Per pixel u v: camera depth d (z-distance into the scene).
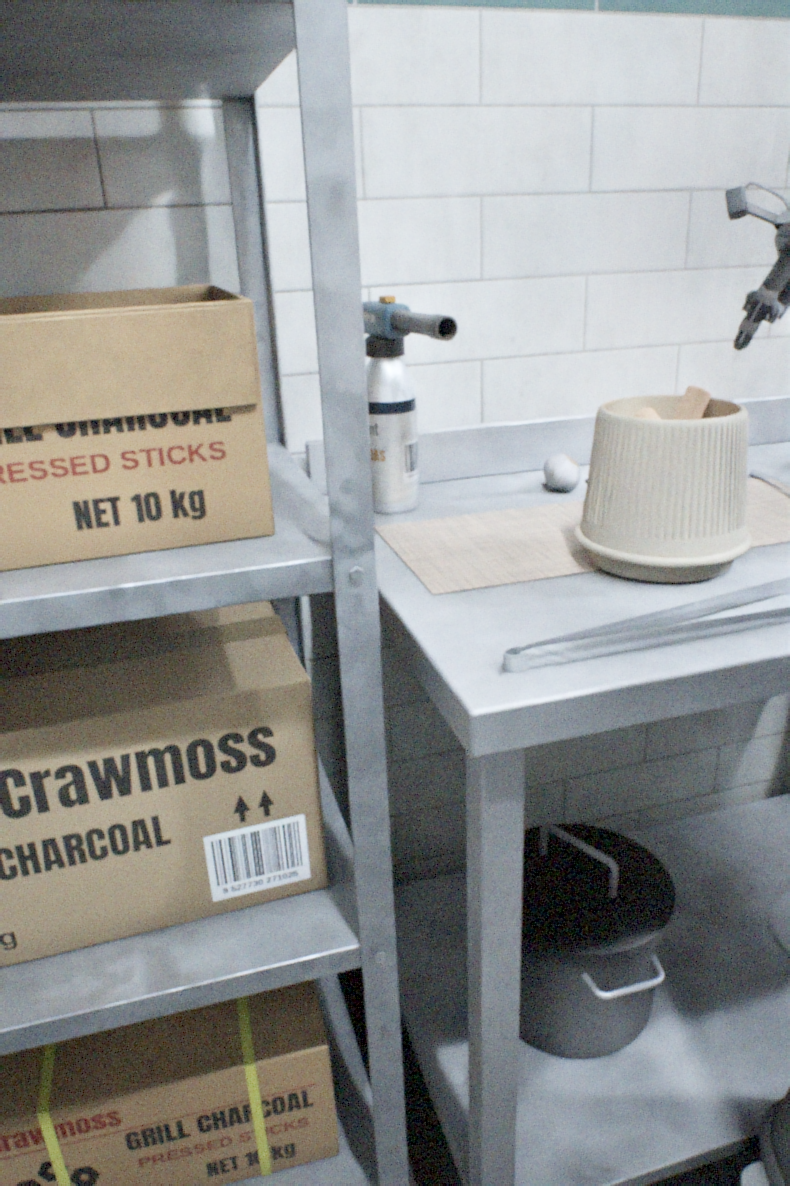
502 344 1.171
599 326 1.200
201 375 0.672
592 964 1.013
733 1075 1.067
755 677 0.684
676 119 1.125
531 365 1.194
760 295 0.803
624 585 0.824
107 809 0.808
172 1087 0.955
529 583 0.837
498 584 0.834
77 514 0.688
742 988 1.189
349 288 0.615
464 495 1.116
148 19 0.568
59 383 0.643
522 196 1.106
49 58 0.672
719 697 0.681
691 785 1.574
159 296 0.891
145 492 0.698
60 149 0.947
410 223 1.080
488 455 1.183
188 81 0.804
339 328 0.623
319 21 0.549
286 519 0.785
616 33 1.065
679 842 1.475
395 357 0.999
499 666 0.683
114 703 0.796
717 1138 0.994
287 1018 1.028
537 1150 0.990
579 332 1.195
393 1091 0.934
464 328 1.148
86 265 0.997
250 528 0.735
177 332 0.654
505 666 0.672
